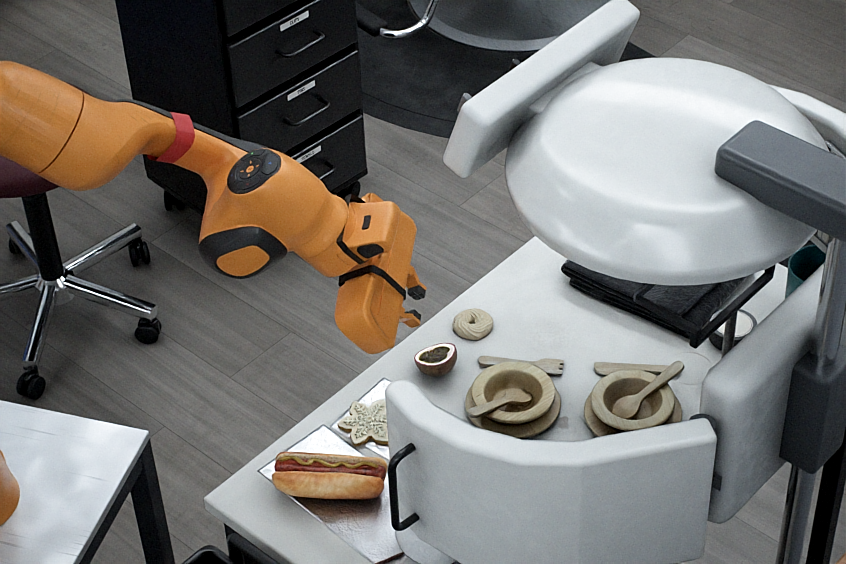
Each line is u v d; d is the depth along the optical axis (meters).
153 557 2.680
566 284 2.598
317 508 2.289
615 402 2.398
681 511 1.953
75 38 4.548
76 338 3.705
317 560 2.225
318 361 3.631
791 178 1.844
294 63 3.587
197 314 3.749
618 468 1.880
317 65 3.839
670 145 1.939
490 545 1.979
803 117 2.008
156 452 3.455
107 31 4.568
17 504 2.428
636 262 1.876
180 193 3.889
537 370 2.416
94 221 3.992
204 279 3.832
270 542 2.249
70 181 2.012
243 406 3.541
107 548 3.277
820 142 1.999
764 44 4.431
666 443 1.879
